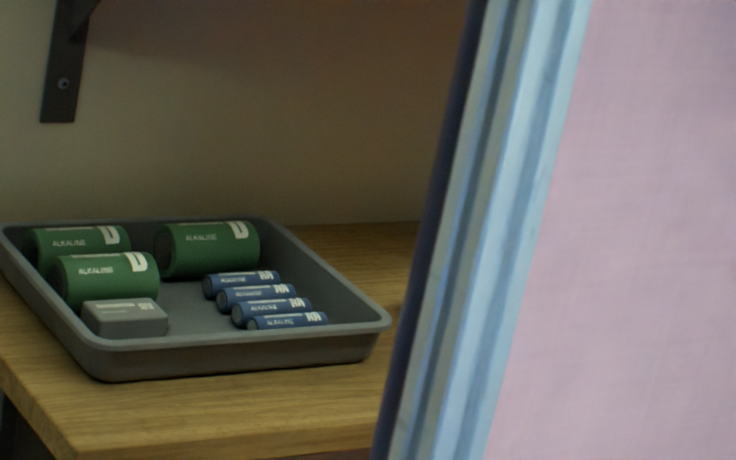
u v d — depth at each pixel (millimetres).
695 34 556
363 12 1271
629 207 569
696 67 562
